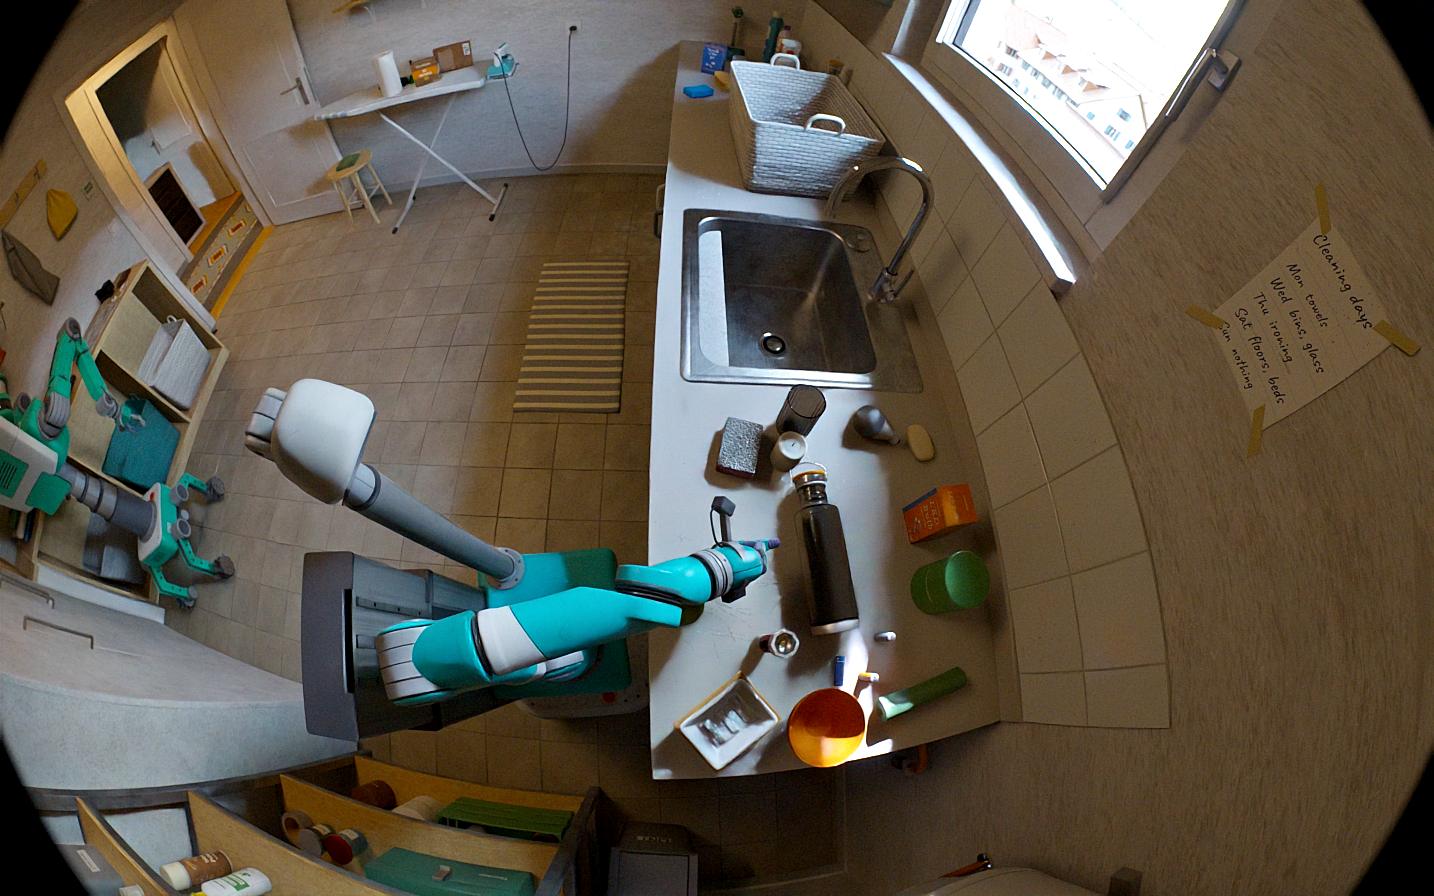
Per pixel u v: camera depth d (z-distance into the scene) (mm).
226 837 273
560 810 1026
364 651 384
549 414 1742
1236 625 245
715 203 1063
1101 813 340
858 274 1006
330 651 351
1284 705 148
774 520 722
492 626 361
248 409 1521
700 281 983
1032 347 622
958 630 671
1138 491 422
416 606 536
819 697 586
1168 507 371
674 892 813
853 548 716
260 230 2082
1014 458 672
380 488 384
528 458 1651
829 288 1146
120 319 872
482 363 1806
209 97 976
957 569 605
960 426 820
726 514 532
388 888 376
